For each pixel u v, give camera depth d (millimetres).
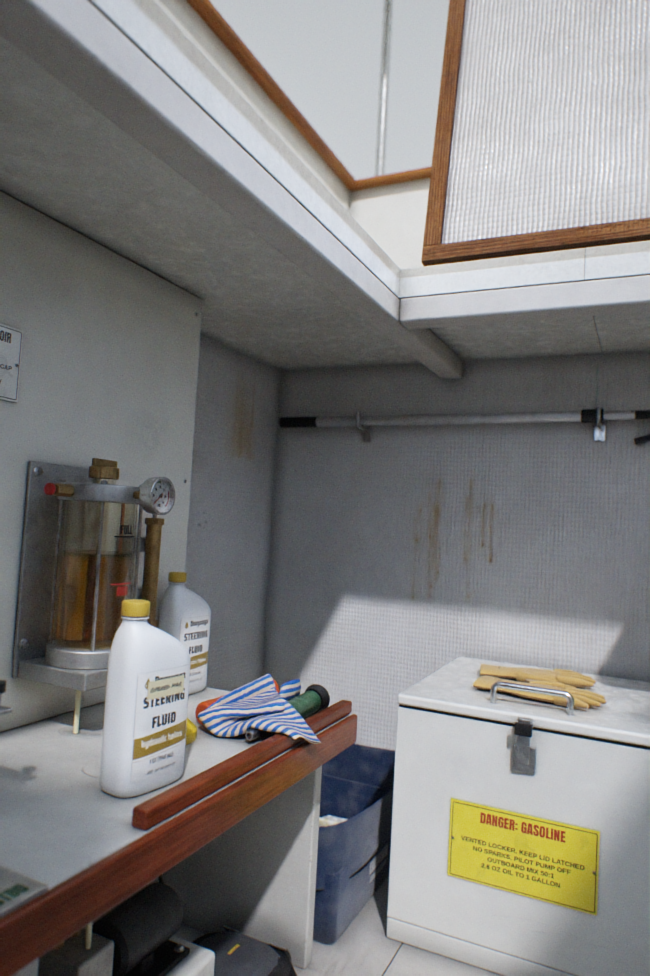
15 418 1023
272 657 2028
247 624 1954
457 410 1842
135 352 1257
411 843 1294
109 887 658
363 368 1971
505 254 1297
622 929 1131
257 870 1248
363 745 1767
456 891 1252
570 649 1675
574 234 1238
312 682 1966
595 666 1647
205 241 1140
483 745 1251
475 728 1259
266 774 929
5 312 1002
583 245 1237
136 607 824
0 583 1007
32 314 1046
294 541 2026
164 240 1145
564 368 1731
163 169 908
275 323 1593
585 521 1682
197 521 1726
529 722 1196
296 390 2061
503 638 1746
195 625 1294
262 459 2007
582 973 1152
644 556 1620
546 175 1304
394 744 1848
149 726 820
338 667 1935
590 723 1185
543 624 1706
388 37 2643
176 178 931
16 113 796
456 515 1822
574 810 1177
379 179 2584
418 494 1872
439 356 1635
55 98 762
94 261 1159
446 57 1460
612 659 1632
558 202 1280
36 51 610
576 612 1675
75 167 915
